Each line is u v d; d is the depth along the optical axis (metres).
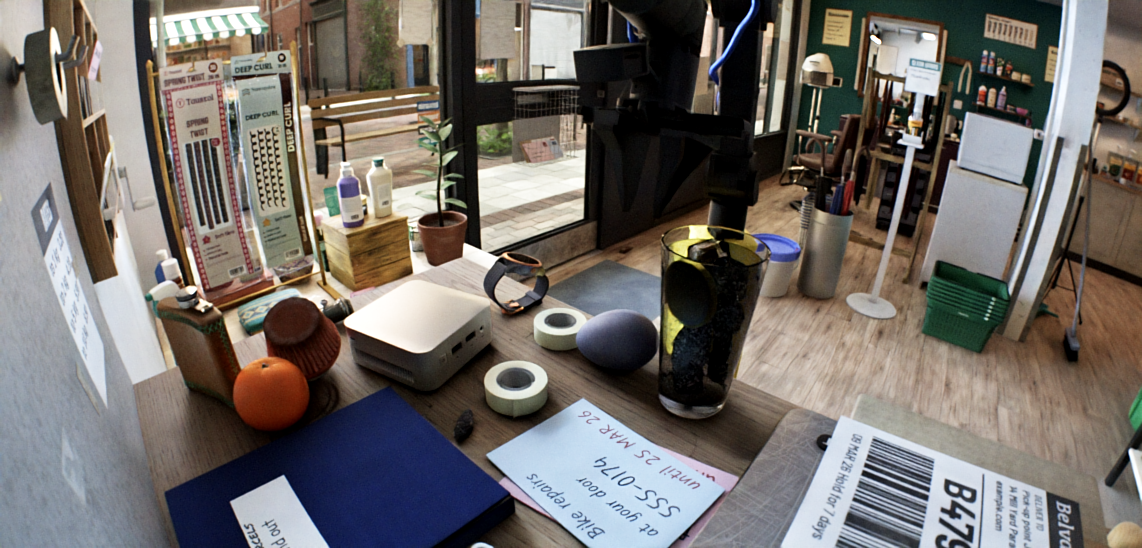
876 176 2.933
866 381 1.885
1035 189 2.119
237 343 0.465
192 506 0.251
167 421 0.340
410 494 0.297
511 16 2.058
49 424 0.124
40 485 0.094
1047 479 0.181
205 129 0.971
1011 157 2.165
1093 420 1.491
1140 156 2.931
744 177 0.690
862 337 2.209
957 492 0.184
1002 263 2.337
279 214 1.201
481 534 0.290
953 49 4.012
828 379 1.905
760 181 5.005
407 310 0.463
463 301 0.485
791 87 5.076
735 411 0.417
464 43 1.902
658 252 3.096
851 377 1.914
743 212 0.747
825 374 1.937
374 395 0.386
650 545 0.286
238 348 0.457
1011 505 0.170
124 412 0.285
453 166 2.053
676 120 0.401
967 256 2.477
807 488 0.297
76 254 0.281
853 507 0.185
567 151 2.405
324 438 0.334
